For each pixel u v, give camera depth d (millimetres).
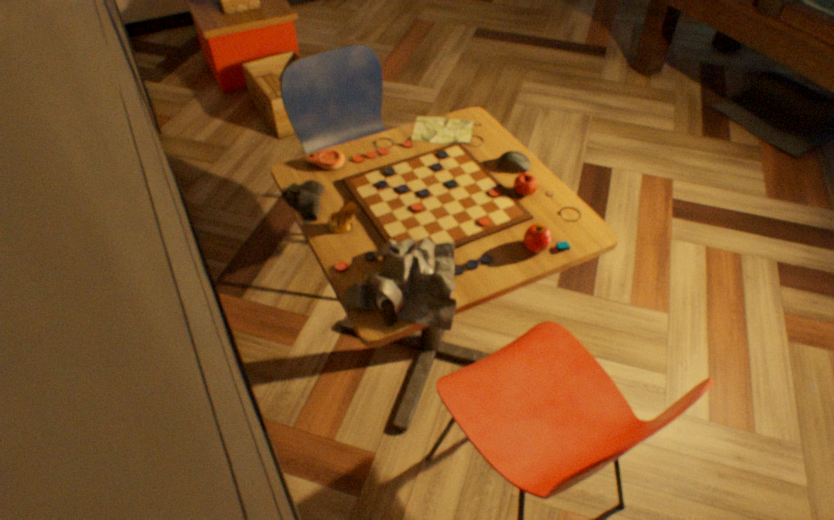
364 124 2311
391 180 1671
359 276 1430
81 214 260
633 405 2023
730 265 2497
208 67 3644
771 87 3385
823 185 2889
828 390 2069
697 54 3842
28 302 152
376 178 1677
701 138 3160
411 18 4163
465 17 4185
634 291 2388
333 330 2235
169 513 215
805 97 3257
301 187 1630
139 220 485
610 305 2335
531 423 1482
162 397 290
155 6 3870
